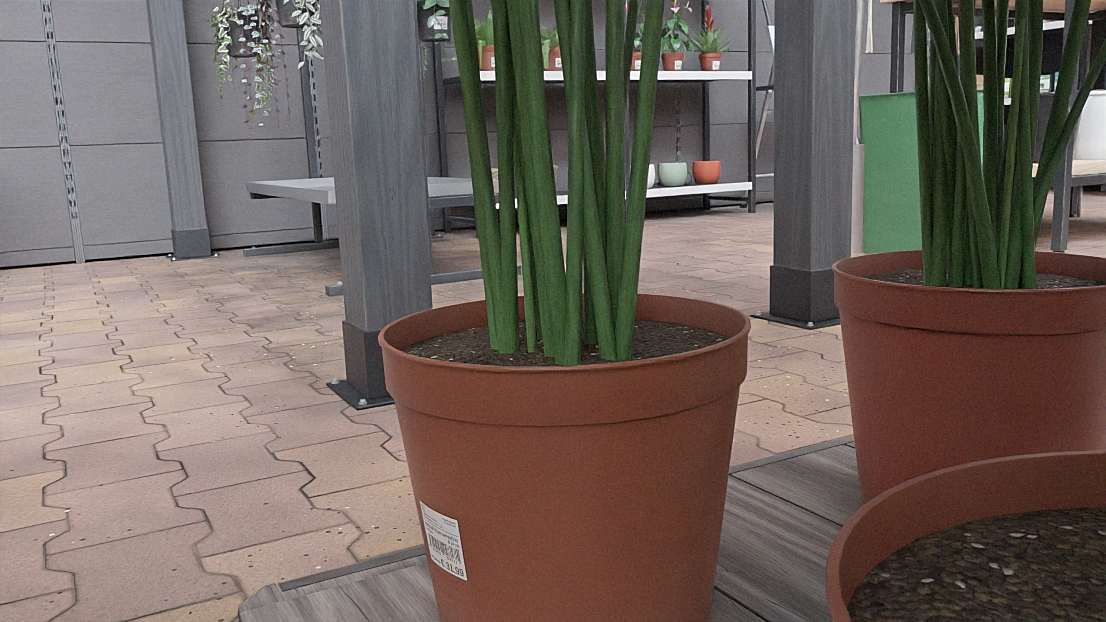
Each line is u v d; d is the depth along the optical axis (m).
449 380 0.501
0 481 1.205
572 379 0.481
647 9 0.527
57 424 1.455
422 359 0.509
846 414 1.346
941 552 0.292
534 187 0.543
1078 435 0.686
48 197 3.611
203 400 1.563
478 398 0.494
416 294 1.522
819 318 1.973
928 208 0.763
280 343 2.003
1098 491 0.326
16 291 2.974
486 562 0.531
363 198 1.456
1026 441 0.682
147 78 3.722
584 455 0.496
